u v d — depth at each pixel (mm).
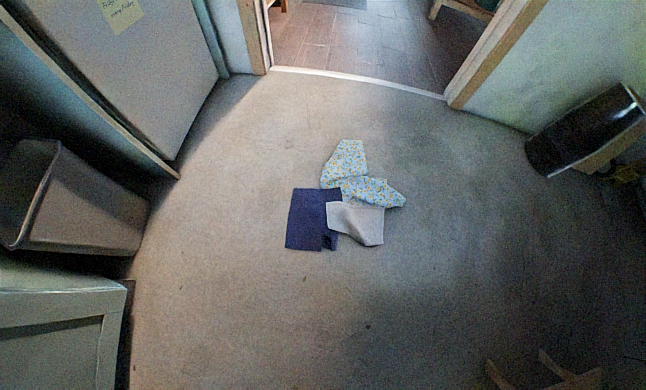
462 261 627
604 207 798
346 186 685
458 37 1345
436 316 550
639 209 852
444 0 1231
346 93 895
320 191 684
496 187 763
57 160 259
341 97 882
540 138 775
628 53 314
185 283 538
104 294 338
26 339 135
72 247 306
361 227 632
